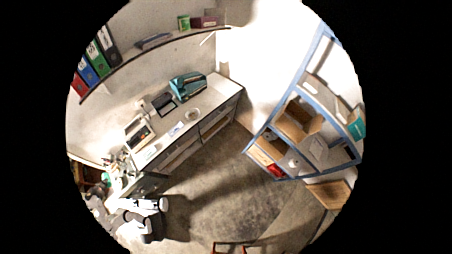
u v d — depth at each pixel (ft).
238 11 1.728
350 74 0.792
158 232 2.587
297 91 1.379
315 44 0.696
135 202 3.045
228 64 3.489
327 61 1.128
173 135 2.675
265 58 2.335
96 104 1.515
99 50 0.623
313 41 0.690
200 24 1.644
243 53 2.724
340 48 0.698
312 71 1.569
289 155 3.193
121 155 2.652
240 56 2.882
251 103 3.978
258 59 2.516
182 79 2.680
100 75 0.858
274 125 2.380
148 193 3.434
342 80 1.036
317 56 1.256
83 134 1.429
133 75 1.981
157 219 2.907
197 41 2.618
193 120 2.833
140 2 0.804
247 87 3.596
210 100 3.287
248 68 3.001
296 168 2.932
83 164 3.574
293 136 2.061
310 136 2.206
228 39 2.683
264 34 1.842
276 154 3.021
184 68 3.064
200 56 3.146
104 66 0.837
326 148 1.992
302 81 1.403
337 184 1.868
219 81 3.787
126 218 1.696
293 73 2.007
